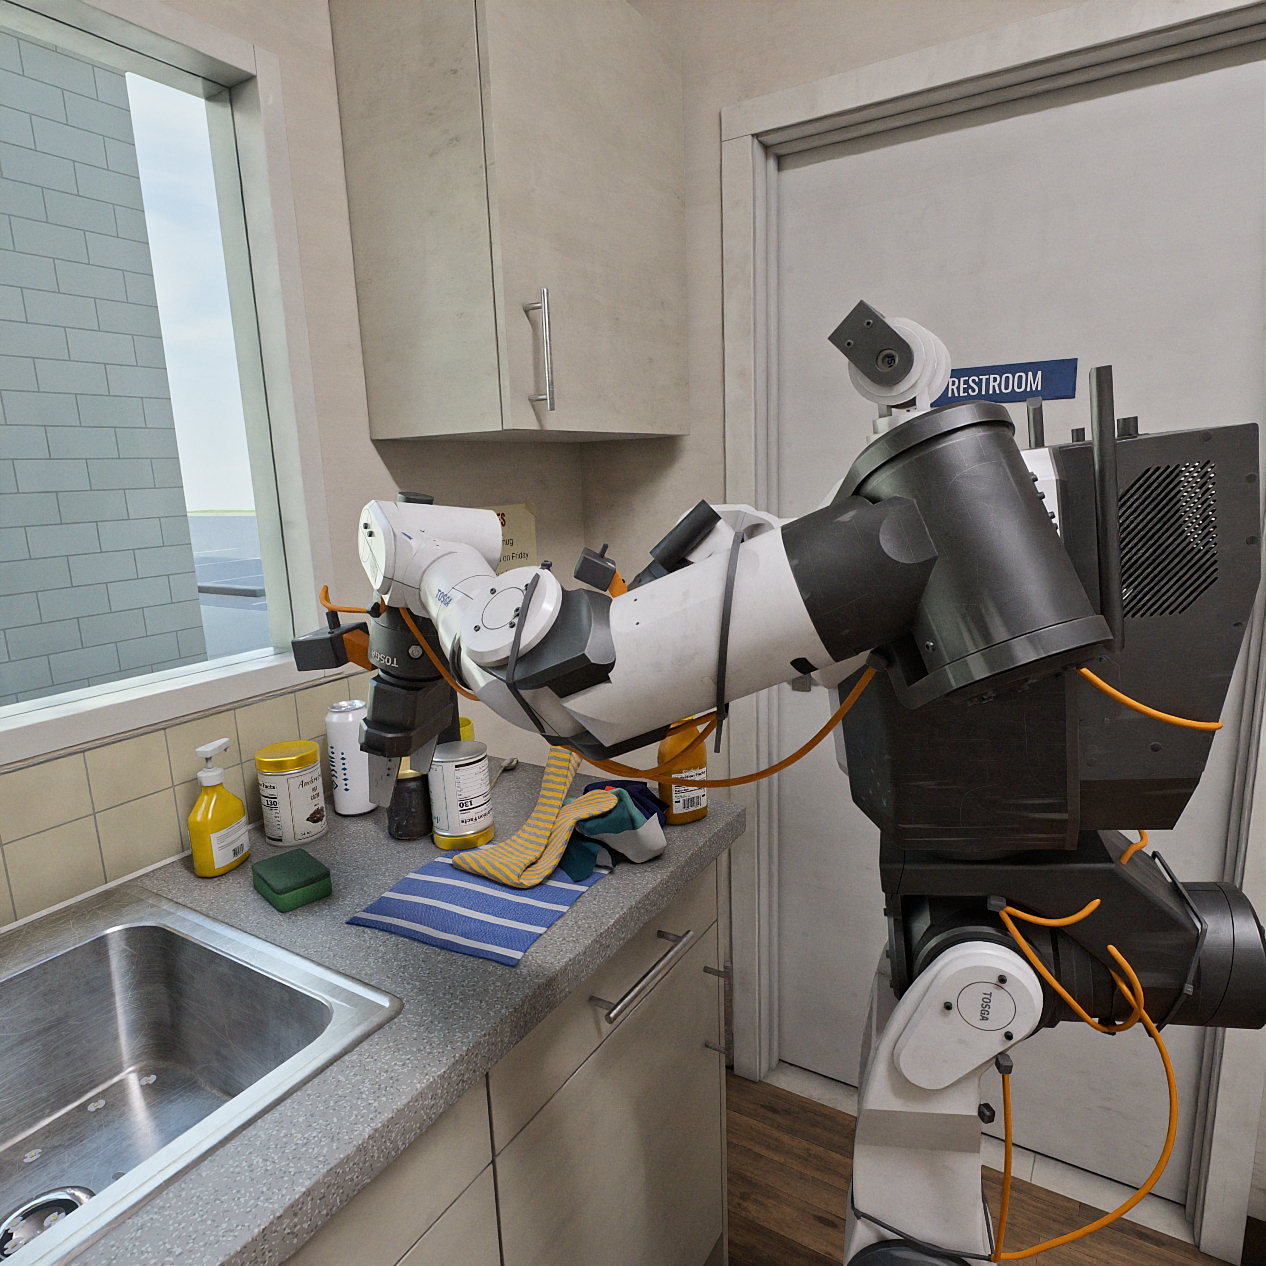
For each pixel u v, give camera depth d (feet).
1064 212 4.486
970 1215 2.431
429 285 4.044
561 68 4.062
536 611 1.714
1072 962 2.185
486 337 3.922
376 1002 2.609
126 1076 3.131
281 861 3.388
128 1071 3.149
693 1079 4.061
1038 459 1.804
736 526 3.646
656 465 5.797
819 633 1.529
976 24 4.321
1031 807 1.989
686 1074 3.988
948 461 1.438
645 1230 3.738
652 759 6.286
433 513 2.467
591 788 3.786
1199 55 4.075
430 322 4.084
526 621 1.711
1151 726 1.887
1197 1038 4.903
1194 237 4.217
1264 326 4.138
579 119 4.213
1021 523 1.405
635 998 3.205
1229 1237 4.740
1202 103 4.103
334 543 4.314
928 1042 2.230
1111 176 4.349
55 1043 2.951
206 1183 1.966
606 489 6.051
